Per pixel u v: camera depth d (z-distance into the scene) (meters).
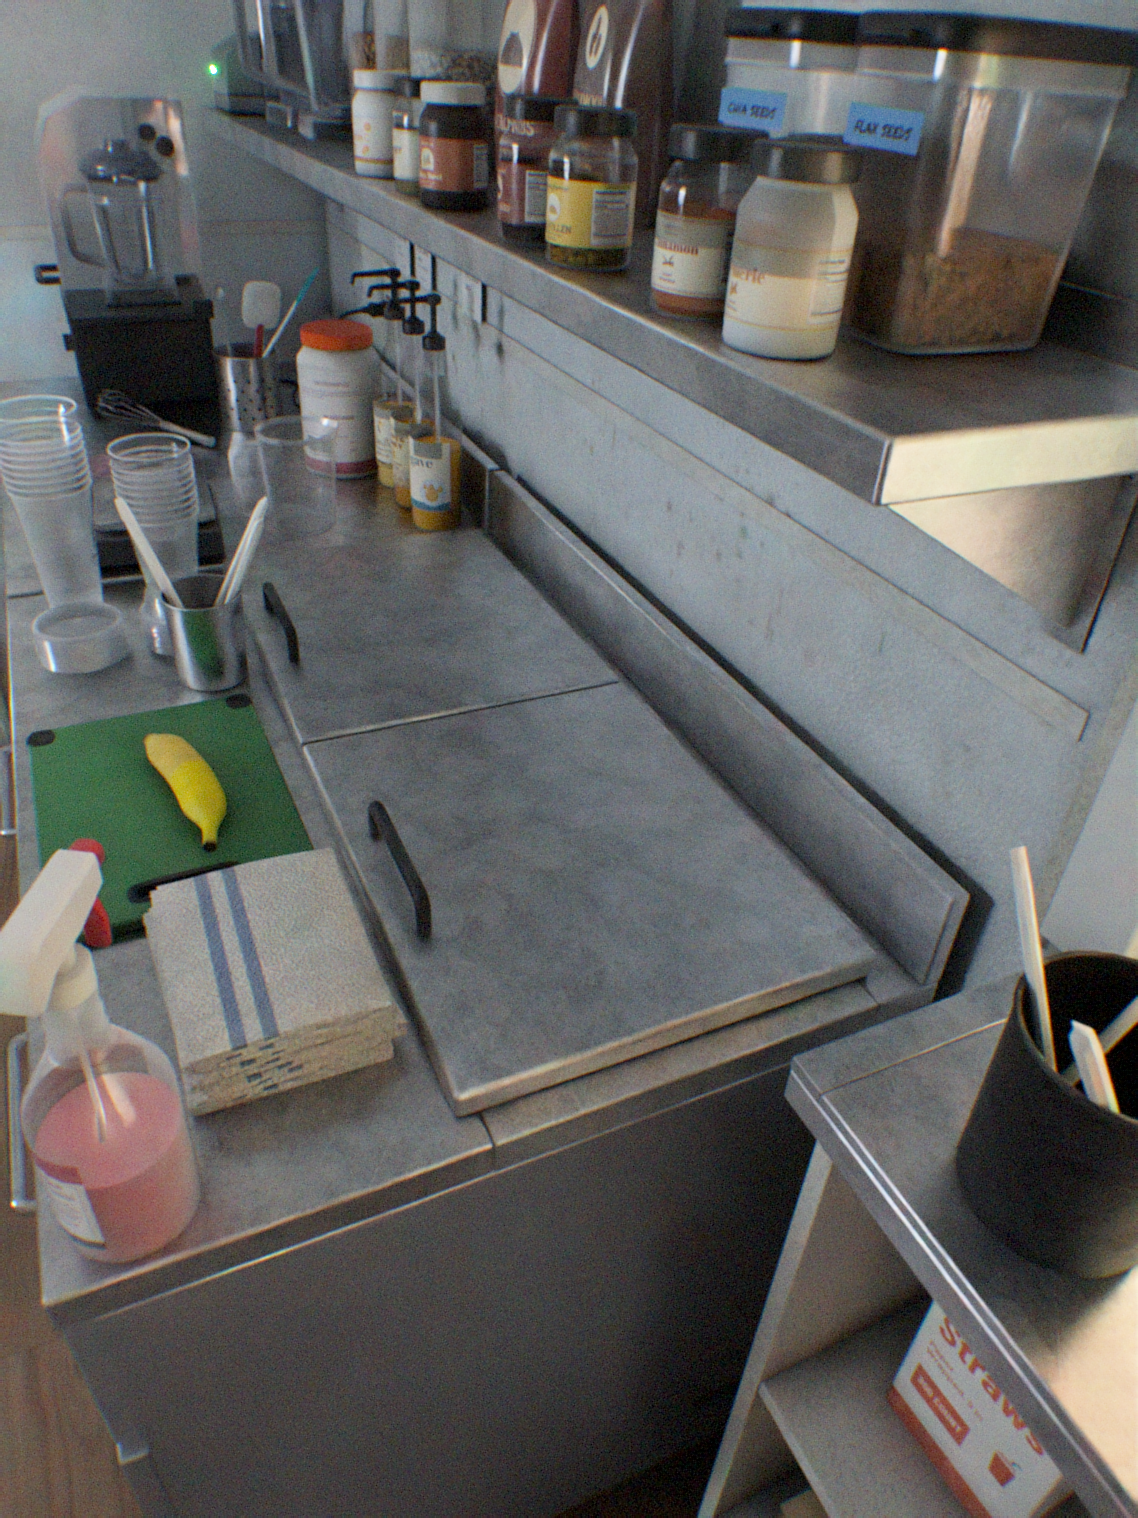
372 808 0.932
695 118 0.987
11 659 1.232
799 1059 0.669
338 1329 0.777
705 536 1.123
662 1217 0.901
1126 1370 0.517
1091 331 0.647
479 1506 1.085
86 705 1.160
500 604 1.356
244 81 1.849
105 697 1.176
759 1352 0.829
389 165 1.176
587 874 0.932
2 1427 1.354
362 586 1.377
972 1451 0.746
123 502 1.123
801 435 0.540
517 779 1.043
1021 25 0.520
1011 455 0.520
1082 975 0.579
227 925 0.806
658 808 1.017
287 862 0.869
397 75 1.136
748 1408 0.871
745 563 1.064
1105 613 0.688
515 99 0.802
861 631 0.920
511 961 0.840
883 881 0.897
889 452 0.486
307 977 0.766
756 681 1.089
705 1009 0.810
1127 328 0.624
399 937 0.855
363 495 1.713
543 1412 1.021
